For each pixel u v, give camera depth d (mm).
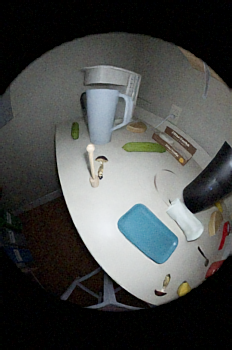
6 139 195
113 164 254
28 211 712
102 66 158
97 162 251
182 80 189
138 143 278
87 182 207
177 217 143
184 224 130
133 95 324
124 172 241
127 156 283
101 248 121
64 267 421
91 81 215
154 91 384
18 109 162
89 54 144
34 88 152
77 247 655
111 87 352
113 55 201
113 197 193
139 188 215
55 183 825
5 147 214
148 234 142
